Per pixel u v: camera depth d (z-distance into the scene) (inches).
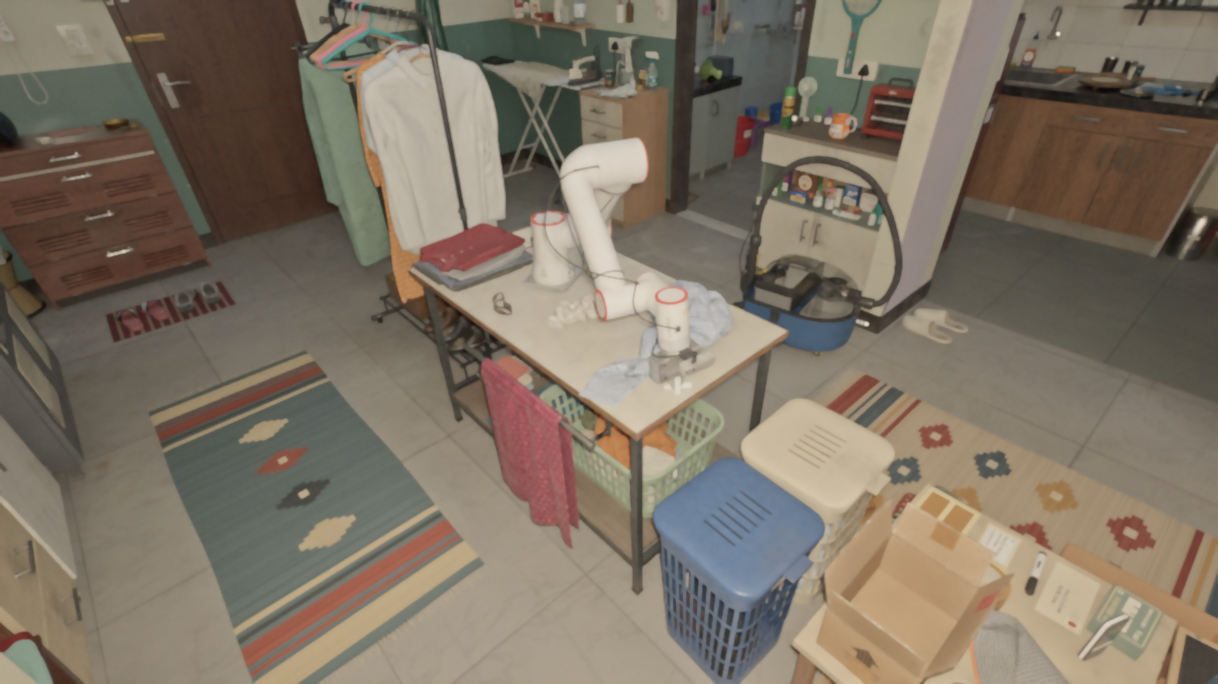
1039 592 53.74
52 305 138.13
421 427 100.66
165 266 145.14
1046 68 160.15
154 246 142.07
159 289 143.14
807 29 121.92
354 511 86.27
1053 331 118.43
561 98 189.12
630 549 72.34
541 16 171.93
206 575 78.75
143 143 133.13
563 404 86.21
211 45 144.92
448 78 85.82
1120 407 100.07
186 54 142.56
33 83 128.47
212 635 72.04
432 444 97.23
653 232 162.29
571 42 175.47
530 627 71.33
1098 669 48.37
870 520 49.66
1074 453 91.93
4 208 123.18
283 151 164.10
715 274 141.75
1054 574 55.10
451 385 97.07
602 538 75.23
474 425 100.67
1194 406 99.87
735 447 94.68
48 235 129.13
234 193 160.28
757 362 112.84
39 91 129.49
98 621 74.17
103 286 138.85
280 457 95.71
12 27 123.56
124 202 135.46
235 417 104.04
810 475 62.91
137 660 70.01
